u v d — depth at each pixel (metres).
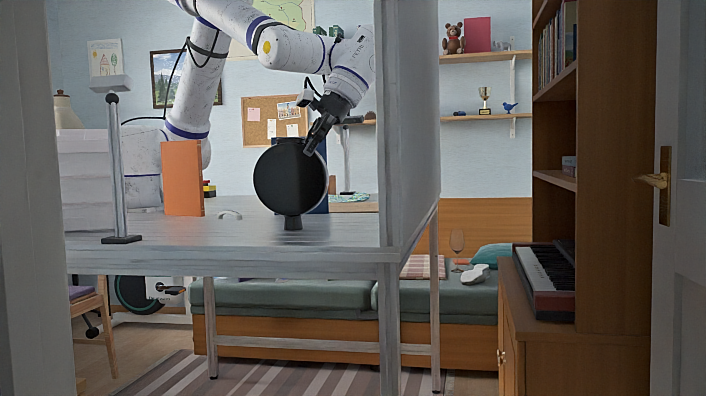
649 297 1.171
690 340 0.943
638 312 1.178
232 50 3.445
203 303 2.748
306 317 2.649
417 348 2.367
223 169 3.538
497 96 3.138
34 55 0.420
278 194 1.247
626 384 1.198
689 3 0.927
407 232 1.069
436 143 2.036
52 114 0.438
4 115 0.378
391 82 0.977
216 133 3.525
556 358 1.224
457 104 3.189
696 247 0.886
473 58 2.996
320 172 1.240
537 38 1.991
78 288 2.576
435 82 2.016
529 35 3.071
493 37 3.113
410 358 2.565
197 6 1.480
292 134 3.404
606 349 1.199
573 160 1.497
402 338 2.564
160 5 3.523
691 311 0.937
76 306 2.445
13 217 0.385
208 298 2.554
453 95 3.189
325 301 2.606
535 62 2.000
